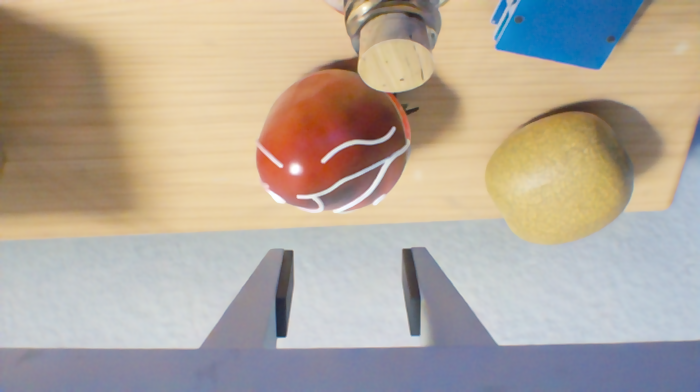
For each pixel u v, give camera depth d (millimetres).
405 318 429
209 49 351
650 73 364
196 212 420
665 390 104
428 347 116
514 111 378
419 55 215
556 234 370
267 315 185
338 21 343
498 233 452
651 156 400
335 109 331
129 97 368
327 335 425
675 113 381
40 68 355
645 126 386
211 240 456
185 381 108
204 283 443
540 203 361
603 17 323
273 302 196
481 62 359
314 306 434
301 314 432
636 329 421
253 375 109
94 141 385
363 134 331
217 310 435
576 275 437
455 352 115
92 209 416
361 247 451
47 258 454
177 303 437
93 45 348
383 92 341
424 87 368
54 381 108
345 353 115
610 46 333
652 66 362
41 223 423
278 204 417
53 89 363
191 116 376
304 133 326
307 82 343
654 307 426
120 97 367
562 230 368
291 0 335
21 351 115
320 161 326
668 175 409
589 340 419
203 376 109
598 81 367
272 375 109
